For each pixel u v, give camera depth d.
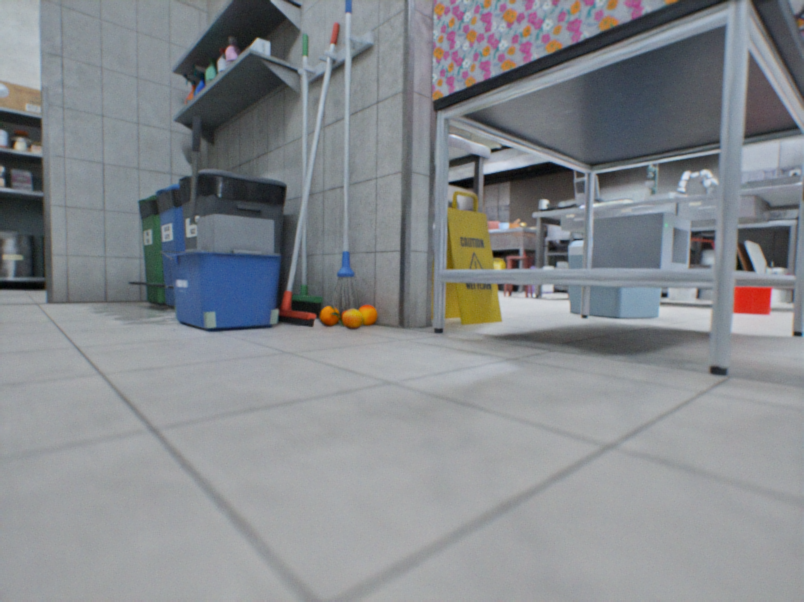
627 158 2.079
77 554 0.307
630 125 1.638
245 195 2.029
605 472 0.453
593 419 0.626
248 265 1.541
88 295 2.806
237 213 2.018
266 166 2.526
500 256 7.694
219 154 3.069
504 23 1.293
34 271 4.697
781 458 0.497
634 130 1.692
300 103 2.223
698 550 0.324
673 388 0.816
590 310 2.446
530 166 7.101
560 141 1.842
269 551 0.314
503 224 6.536
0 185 4.195
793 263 4.357
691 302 4.342
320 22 2.068
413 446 0.514
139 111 2.941
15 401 0.664
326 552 0.314
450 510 0.374
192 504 0.376
